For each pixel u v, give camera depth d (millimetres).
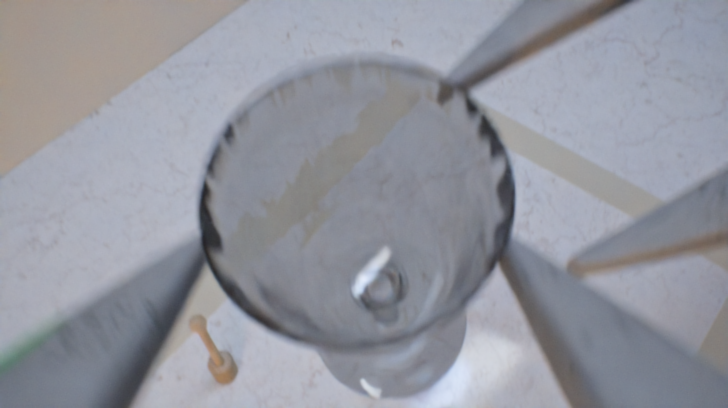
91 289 535
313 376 493
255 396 484
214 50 700
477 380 492
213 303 528
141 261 550
